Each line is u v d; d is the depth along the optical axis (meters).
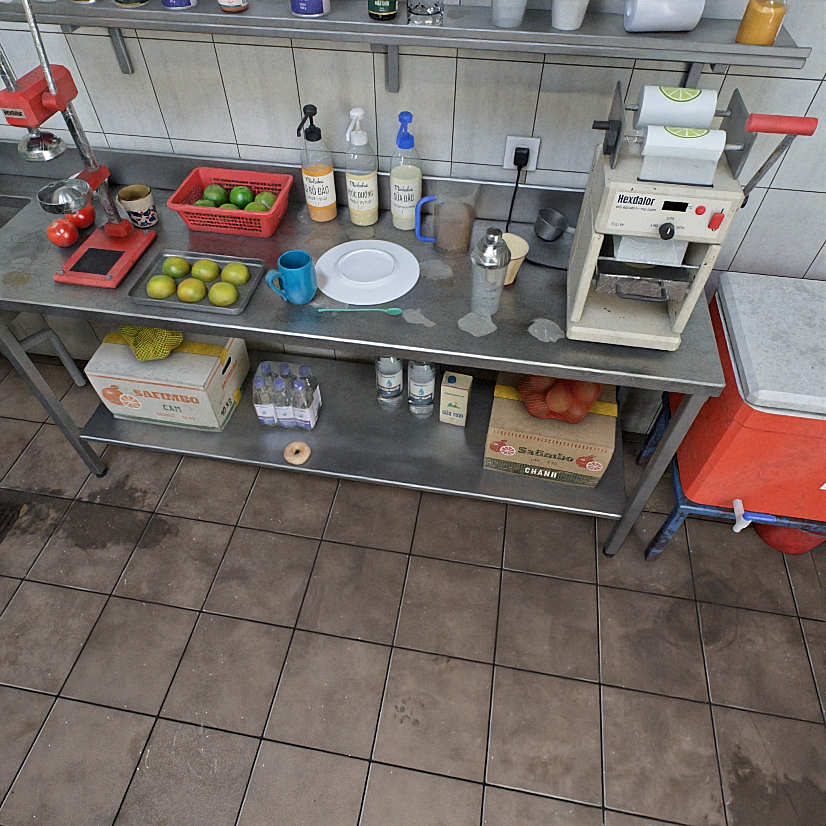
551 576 1.868
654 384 1.273
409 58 1.386
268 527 1.987
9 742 1.574
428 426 1.976
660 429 1.972
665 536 1.772
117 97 1.587
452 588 1.846
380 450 1.912
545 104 1.411
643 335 1.272
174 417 1.935
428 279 1.479
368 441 1.936
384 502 2.047
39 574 1.882
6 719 1.610
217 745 1.568
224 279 1.456
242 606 1.811
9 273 1.502
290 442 1.935
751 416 1.314
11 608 1.811
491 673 1.682
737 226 1.556
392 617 1.787
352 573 1.879
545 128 1.453
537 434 1.675
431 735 1.581
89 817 1.467
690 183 1.045
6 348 1.626
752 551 1.922
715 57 1.103
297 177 1.655
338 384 2.101
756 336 1.368
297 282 1.348
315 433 1.958
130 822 1.460
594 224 1.126
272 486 2.092
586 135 1.448
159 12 1.215
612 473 1.851
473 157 1.540
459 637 1.748
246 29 1.210
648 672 1.682
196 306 1.388
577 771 1.526
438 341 1.333
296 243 1.581
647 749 1.557
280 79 1.475
